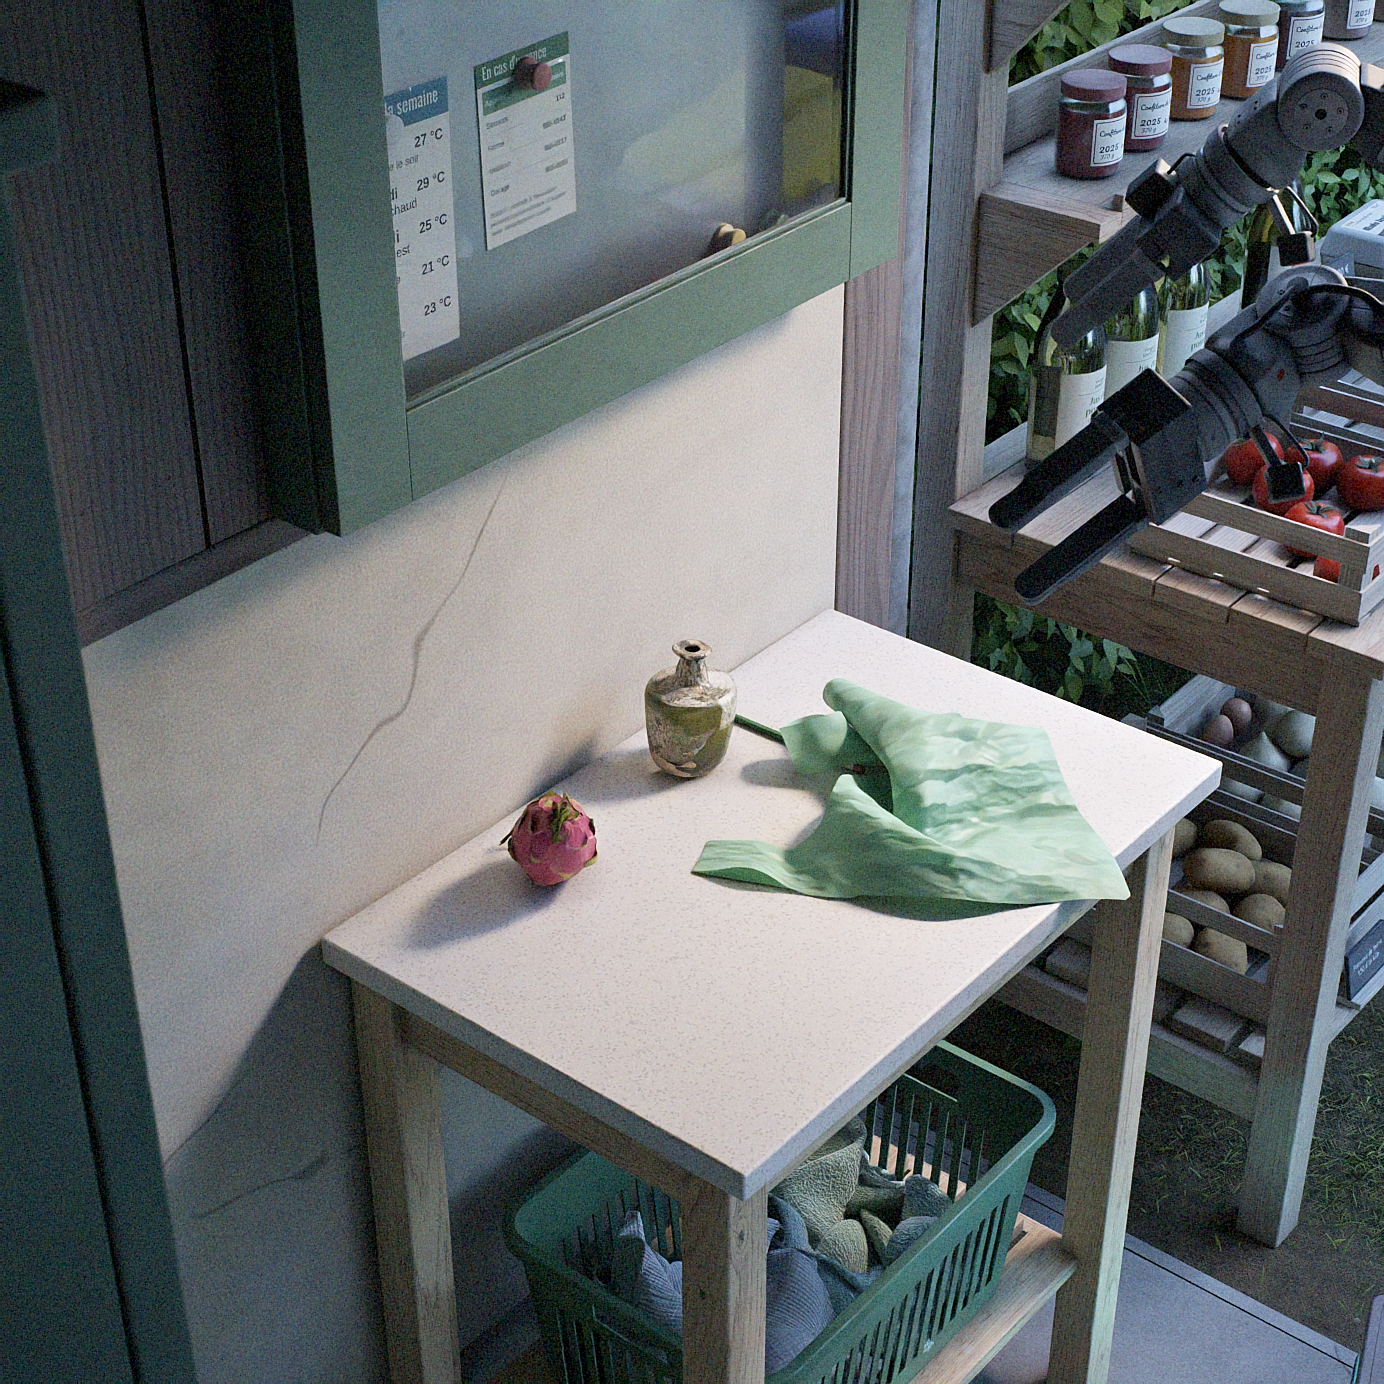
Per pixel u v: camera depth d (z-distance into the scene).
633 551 2.243
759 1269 1.958
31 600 0.601
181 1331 0.745
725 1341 1.963
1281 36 2.882
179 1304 0.740
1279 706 3.391
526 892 2.121
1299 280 1.694
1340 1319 2.829
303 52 1.629
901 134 2.215
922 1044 1.981
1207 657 2.636
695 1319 1.978
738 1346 1.976
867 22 2.115
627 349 2.010
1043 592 1.749
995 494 2.771
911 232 2.457
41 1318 0.694
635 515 2.227
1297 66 1.850
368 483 1.822
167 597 1.805
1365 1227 2.954
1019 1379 2.742
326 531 1.828
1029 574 1.757
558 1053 1.939
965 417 2.713
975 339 2.672
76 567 1.728
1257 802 3.235
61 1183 0.681
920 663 2.437
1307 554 2.601
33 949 0.642
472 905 2.106
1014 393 3.453
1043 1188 3.017
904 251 2.463
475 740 2.156
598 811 2.224
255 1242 2.156
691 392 2.229
